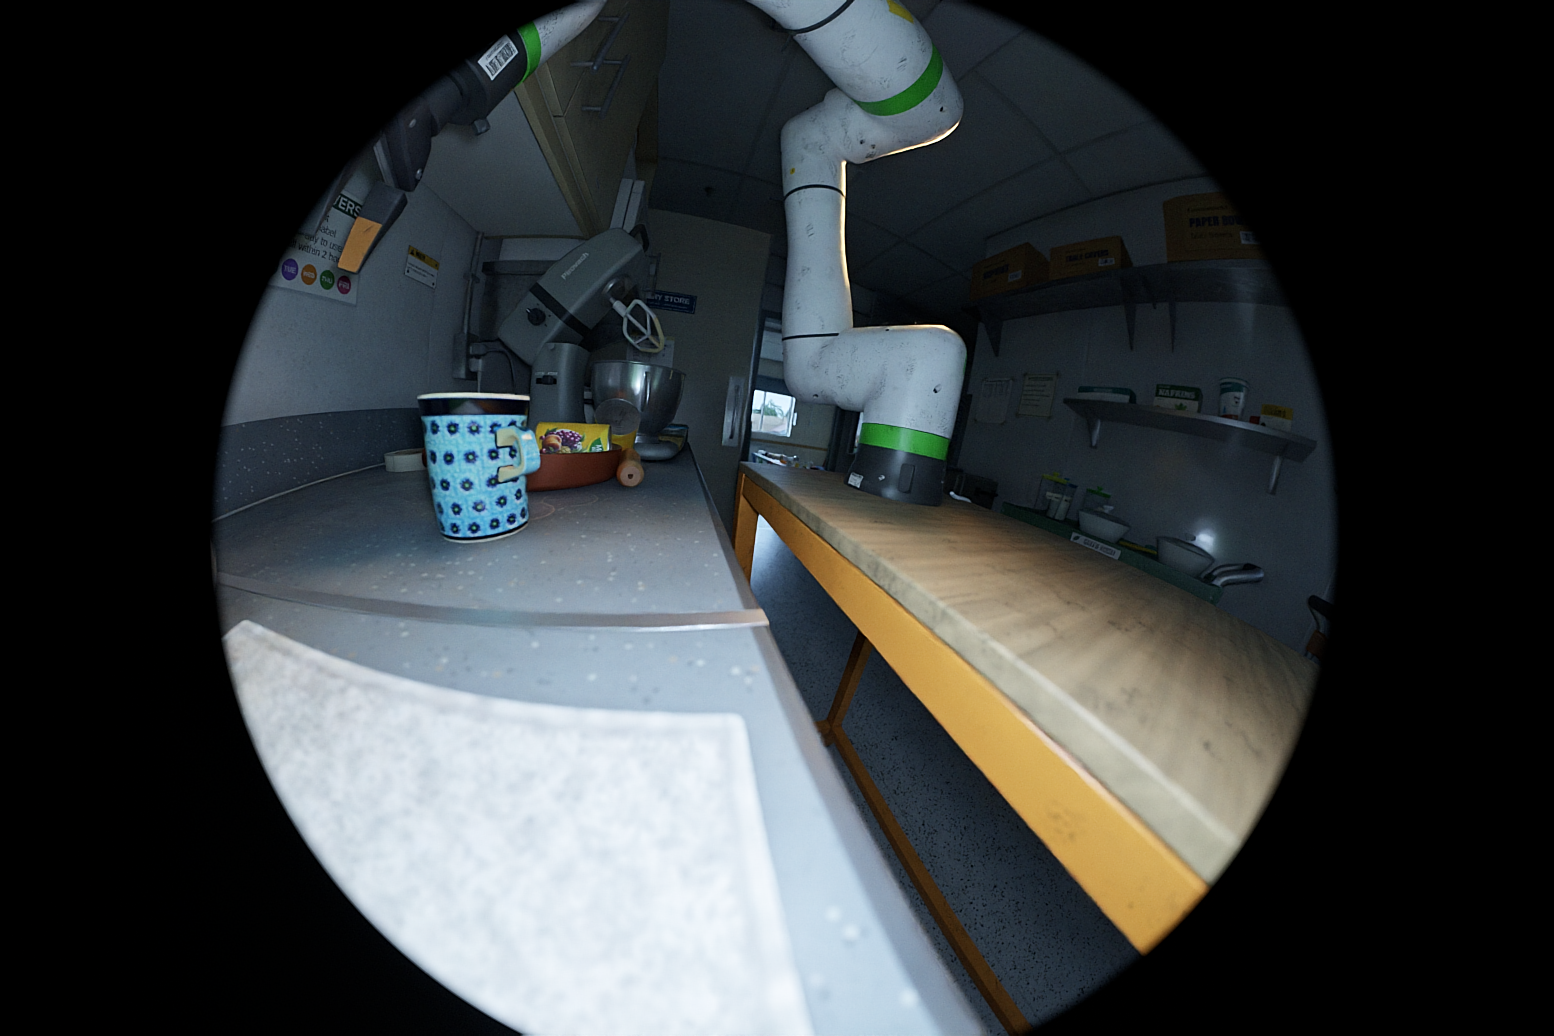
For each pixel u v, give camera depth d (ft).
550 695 0.268
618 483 1.243
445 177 0.657
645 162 2.486
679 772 0.217
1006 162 2.421
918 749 3.056
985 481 4.552
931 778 2.672
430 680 0.222
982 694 0.326
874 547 0.600
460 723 0.187
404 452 1.057
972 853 1.821
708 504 1.112
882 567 0.536
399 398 1.116
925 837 2.040
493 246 1.530
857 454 1.400
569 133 0.701
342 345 0.617
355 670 0.167
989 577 0.526
